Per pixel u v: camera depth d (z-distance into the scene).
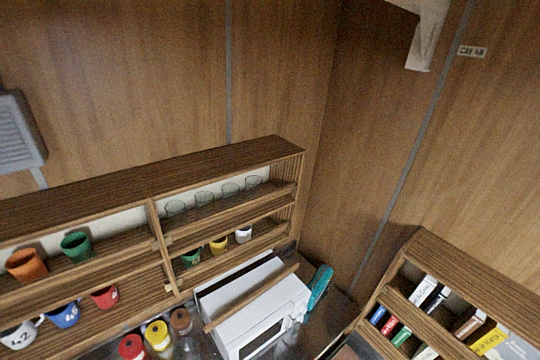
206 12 0.625
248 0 0.677
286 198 1.008
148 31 0.565
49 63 0.475
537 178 0.575
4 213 0.485
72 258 0.603
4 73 0.436
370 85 0.916
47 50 0.463
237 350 0.860
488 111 0.629
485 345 0.651
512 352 0.643
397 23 0.761
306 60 0.930
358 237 1.191
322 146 1.229
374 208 1.065
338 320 1.194
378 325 1.080
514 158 0.607
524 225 0.623
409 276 0.988
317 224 1.434
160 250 0.692
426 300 0.903
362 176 1.075
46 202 0.531
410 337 1.028
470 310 0.735
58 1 0.437
